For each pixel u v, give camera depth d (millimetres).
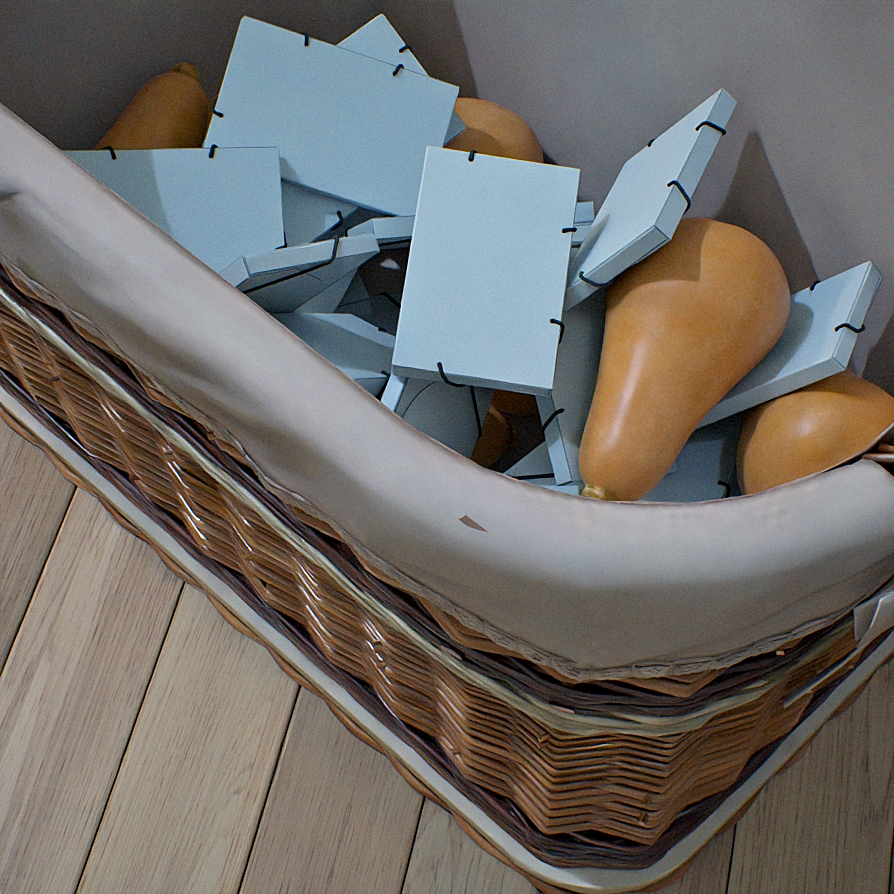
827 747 735
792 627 564
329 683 733
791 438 705
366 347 749
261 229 766
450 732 670
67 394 733
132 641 761
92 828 713
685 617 532
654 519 527
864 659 728
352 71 782
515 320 706
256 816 717
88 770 727
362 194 783
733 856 709
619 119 808
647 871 689
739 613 533
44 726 738
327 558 632
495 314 707
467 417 744
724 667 586
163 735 736
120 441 724
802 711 693
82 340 668
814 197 753
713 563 519
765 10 719
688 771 648
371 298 834
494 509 527
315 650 721
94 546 787
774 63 730
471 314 706
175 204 760
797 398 713
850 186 735
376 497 537
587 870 689
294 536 640
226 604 756
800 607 554
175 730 738
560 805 651
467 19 846
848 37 697
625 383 701
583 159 840
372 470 537
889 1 676
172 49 830
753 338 707
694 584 520
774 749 704
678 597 524
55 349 704
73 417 750
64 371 718
